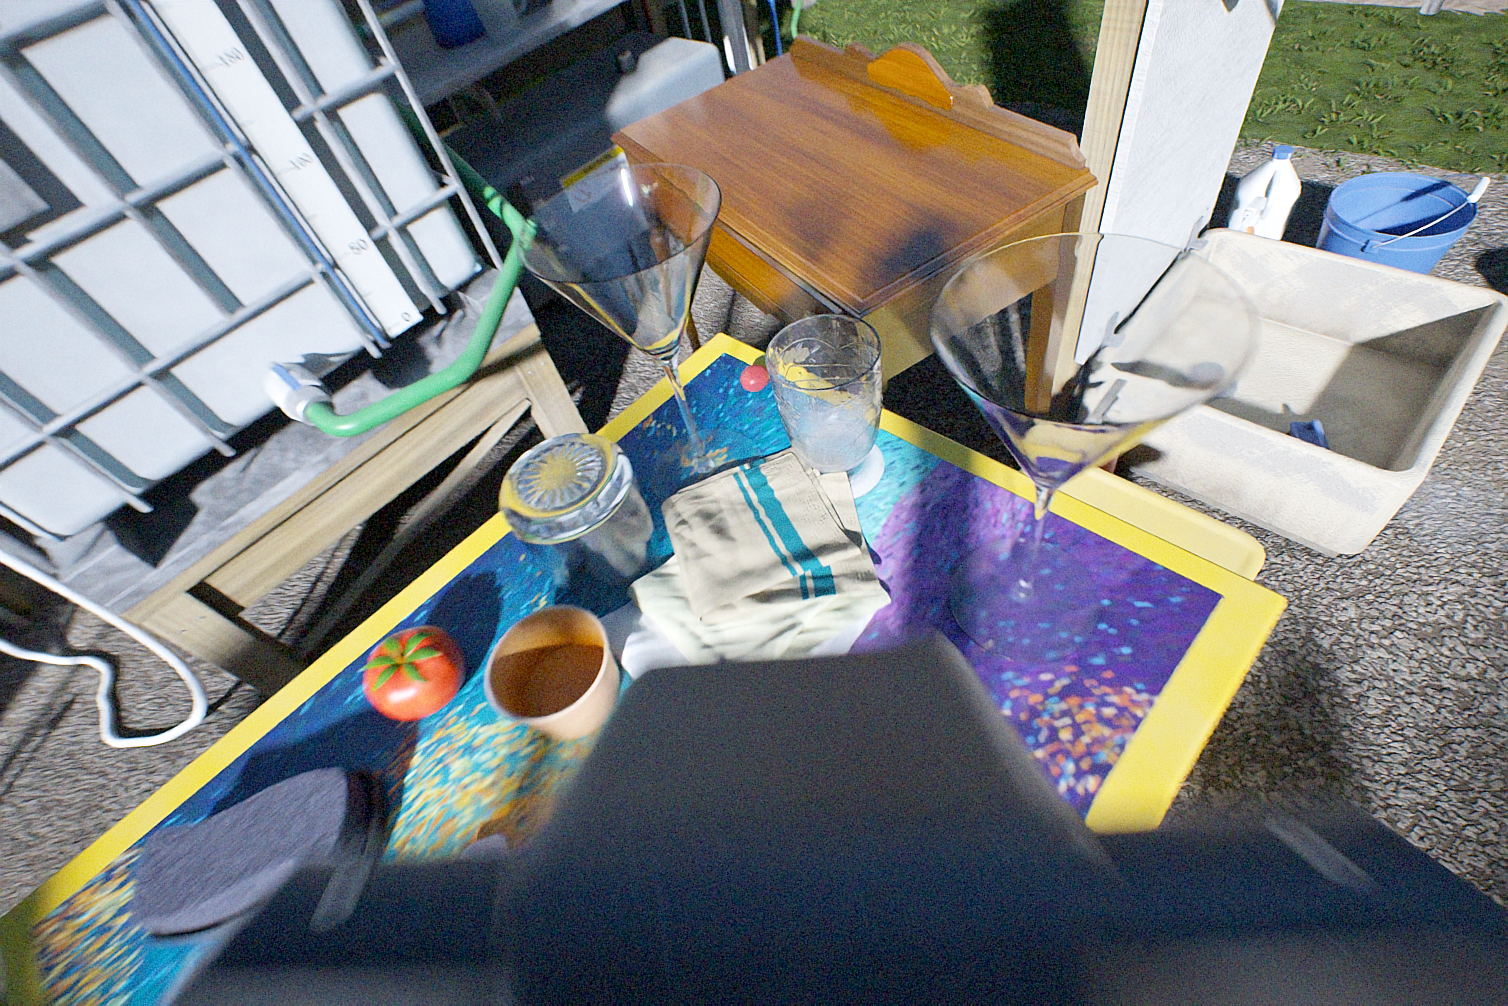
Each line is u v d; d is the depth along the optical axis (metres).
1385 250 1.659
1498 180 2.059
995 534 0.469
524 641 0.448
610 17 3.225
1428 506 1.492
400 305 1.455
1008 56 3.095
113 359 1.197
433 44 2.076
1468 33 2.558
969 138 1.243
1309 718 1.287
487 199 1.602
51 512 1.232
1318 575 1.445
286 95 1.202
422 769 0.440
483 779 0.429
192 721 1.673
